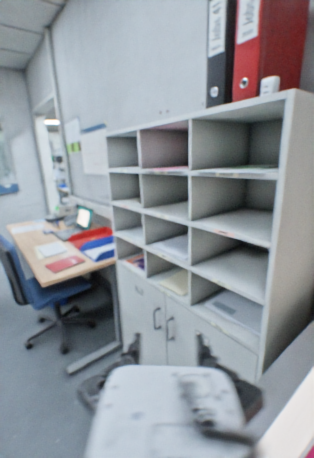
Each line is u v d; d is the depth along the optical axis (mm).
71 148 2619
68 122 2539
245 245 1066
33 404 1393
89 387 199
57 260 1582
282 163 550
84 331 1967
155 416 146
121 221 1364
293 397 478
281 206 573
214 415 148
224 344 827
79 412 1337
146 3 1279
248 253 980
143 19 1322
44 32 2500
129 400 161
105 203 2215
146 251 1133
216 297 976
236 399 170
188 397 62
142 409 152
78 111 2275
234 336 781
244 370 778
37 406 1381
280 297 689
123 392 170
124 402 160
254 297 687
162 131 1047
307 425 429
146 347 1327
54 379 1546
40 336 1933
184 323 991
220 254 983
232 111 650
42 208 4027
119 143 1257
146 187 1056
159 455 122
